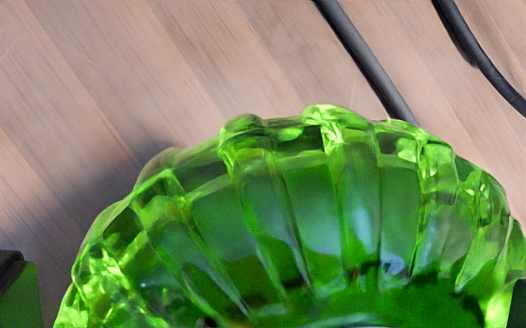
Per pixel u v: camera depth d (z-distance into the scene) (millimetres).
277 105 214
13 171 163
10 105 162
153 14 188
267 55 212
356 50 229
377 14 240
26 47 165
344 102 230
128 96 184
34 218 166
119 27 182
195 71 197
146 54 187
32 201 166
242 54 207
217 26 202
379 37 241
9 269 73
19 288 73
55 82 170
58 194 170
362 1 236
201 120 198
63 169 171
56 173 170
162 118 190
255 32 210
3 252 74
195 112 197
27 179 165
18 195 163
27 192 165
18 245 163
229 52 204
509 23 282
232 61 205
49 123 169
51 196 169
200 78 198
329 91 227
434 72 256
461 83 264
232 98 205
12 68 162
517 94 266
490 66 263
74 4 173
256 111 210
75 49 174
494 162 273
